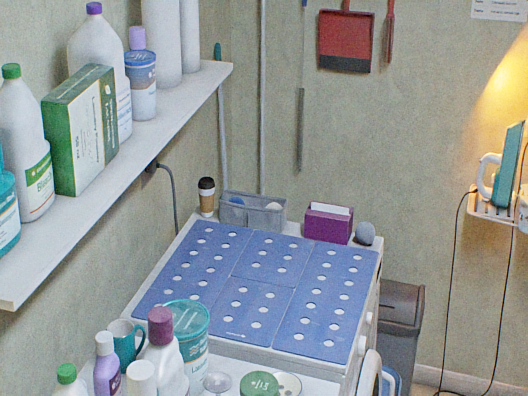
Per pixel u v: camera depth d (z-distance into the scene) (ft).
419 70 10.975
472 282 11.823
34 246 5.711
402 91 11.156
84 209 6.158
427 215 11.684
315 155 11.938
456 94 10.925
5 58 6.401
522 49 10.443
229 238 9.040
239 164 12.421
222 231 9.171
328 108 11.607
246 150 12.294
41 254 5.621
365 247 8.884
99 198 6.306
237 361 7.264
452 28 10.637
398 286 11.646
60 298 7.673
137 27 7.858
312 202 9.072
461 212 11.496
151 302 8.016
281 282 8.294
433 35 10.749
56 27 7.082
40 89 6.938
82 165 6.344
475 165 11.185
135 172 6.739
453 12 10.561
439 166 11.362
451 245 11.725
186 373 6.732
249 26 11.567
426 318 12.286
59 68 7.203
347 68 11.165
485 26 10.492
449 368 12.462
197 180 11.017
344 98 11.472
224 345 7.558
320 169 11.991
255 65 11.749
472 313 12.000
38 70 6.877
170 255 8.778
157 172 9.625
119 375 6.485
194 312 6.860
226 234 9.114
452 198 11.466
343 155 11.788
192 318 6.789
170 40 8.136
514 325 11.845
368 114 11.438
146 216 9.448
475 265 11.712
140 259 9.416
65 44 7.259
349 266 8.537
